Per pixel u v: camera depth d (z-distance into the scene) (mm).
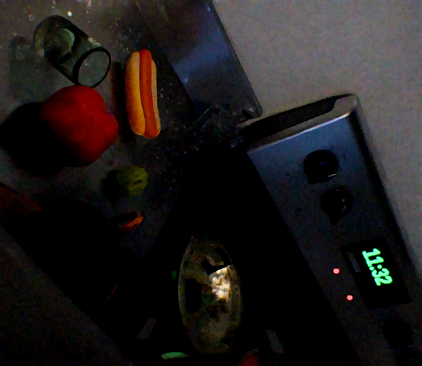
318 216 726
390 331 856
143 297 551
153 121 561
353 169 663
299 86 686
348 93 671
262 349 215
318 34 627
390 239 736
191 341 614
